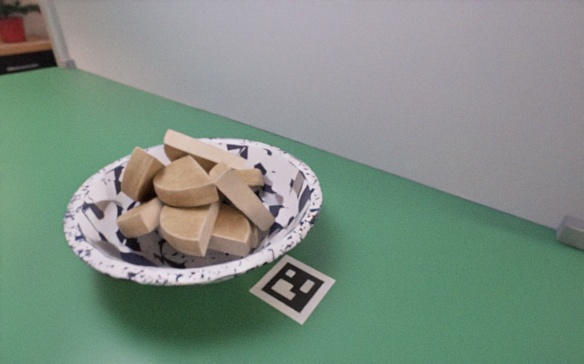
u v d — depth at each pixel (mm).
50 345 365
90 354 359
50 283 438
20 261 468
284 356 369
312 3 678
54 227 534
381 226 574
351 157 777
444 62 581
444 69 586
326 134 792
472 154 617
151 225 423
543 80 510
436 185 683
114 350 365
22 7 1999
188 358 361
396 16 596
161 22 971
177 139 529
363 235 551
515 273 490
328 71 721
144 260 444
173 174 471
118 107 1015
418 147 673
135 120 932
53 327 384
